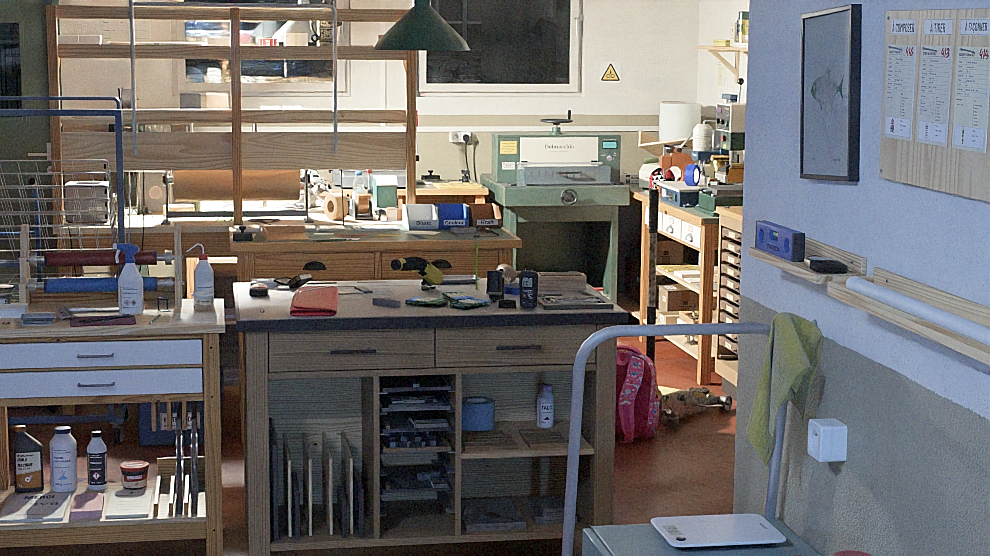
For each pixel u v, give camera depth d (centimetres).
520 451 557.8
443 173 1049.6
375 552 581.8
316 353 539.8
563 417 604.2
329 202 805.2
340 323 535.7
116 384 542.1
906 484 264.6
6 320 548.1
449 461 567.9
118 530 551.1
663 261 1021.5
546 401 589.6
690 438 747.7
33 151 1023.0
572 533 313.9
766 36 327.0
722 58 980.9
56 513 554.4
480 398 592.4
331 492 555.1
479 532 561.3
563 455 606.5
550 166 998.1
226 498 646.7
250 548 545.6
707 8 1044.3
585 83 1056.3
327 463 562.2
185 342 543.8
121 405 738.9
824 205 297.7
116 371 541.4
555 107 1055.4
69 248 769.0
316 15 775.5
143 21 1003.9
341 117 784.7
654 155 1071.3
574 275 596.2
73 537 548.9
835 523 295.2
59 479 581.0
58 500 569.5
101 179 1014.2
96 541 550.5
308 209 836.7
